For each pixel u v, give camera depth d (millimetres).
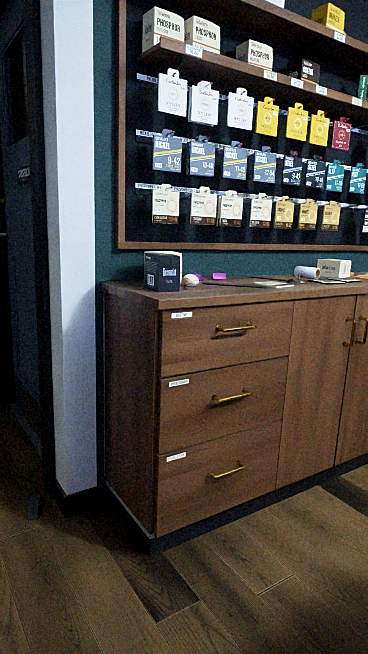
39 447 2157
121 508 1649
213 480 1492
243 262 1871
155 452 1350
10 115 2206
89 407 1617
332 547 1557
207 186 1663
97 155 1429
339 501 1826
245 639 1194
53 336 1591
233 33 1580
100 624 1221
